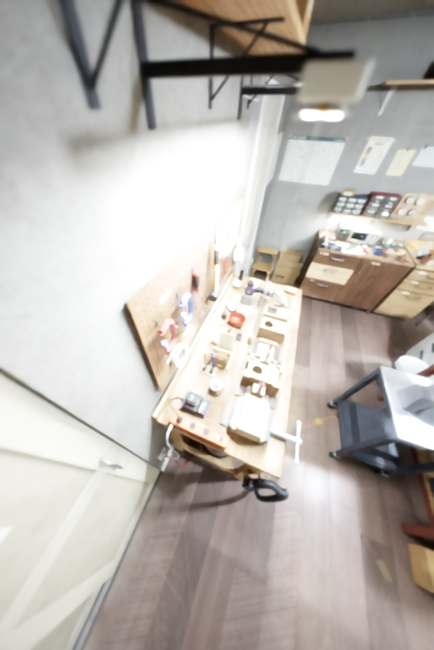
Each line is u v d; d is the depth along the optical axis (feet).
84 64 0.913
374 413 5.091
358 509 4.641
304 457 5.322
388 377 4.208
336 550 4.205
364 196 7.328
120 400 2.121
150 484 4.604
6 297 0.910
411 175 6.907
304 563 4.080
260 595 3.806
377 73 5.790
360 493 4.835
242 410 2.909
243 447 2.977
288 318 4.672
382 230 8.251
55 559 2.011
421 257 7.263
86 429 1.827
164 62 1.146
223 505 4.663
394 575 3.986
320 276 8.630
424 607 3.733
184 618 3.627
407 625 3.601
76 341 1.352
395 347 7.820
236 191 3.892
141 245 1.693
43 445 1.426
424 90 5.698
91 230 1.212
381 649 3.438
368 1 4.562
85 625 3.568
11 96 0.742
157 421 3.259
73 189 1.044
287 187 8.442
